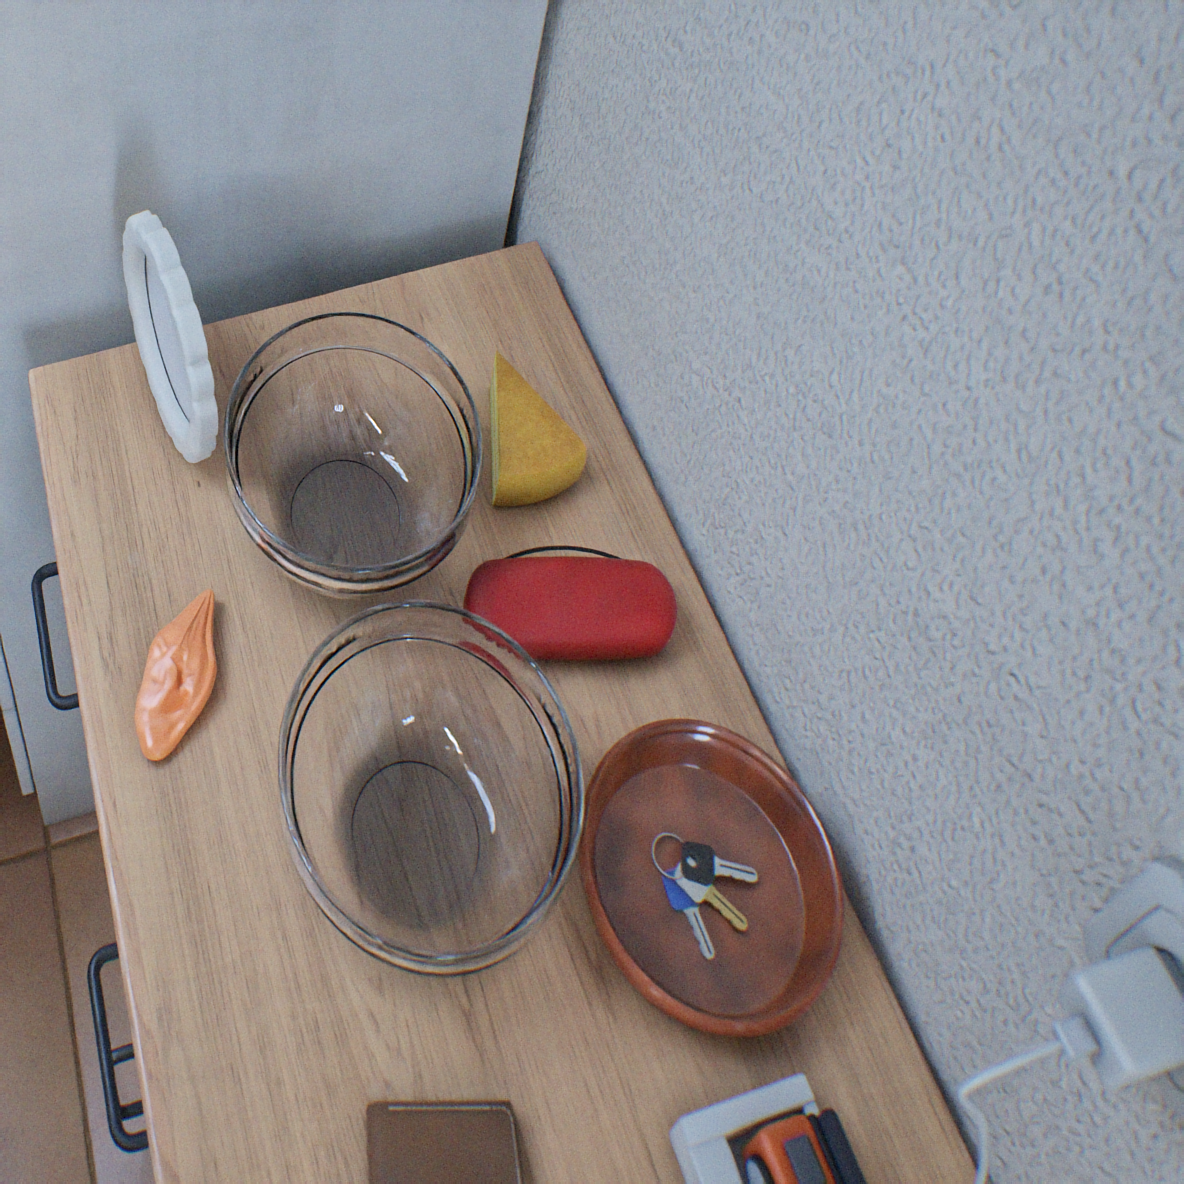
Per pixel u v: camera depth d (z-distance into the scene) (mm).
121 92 1012
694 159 911
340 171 1128
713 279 911
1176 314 550
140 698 912
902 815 794
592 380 1075
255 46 1018
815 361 808
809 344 811
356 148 1116
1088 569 620
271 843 868
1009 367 649
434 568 981
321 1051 796
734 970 808
